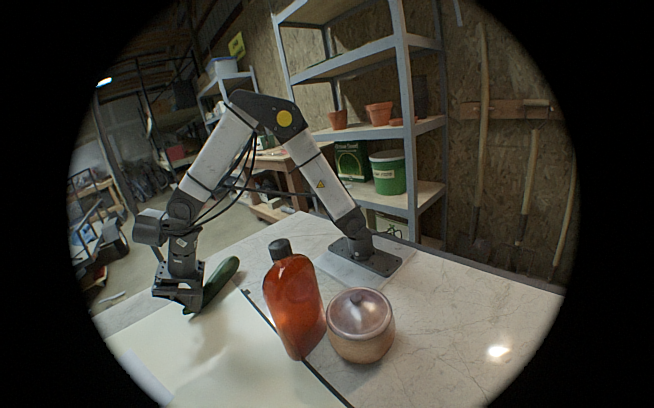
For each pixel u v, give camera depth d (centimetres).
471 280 44.2
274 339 40.8
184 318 49.2
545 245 110.9
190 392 32.3
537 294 36.3
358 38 148.0
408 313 40.7
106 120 617.4
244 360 37.4
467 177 133.4
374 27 136.1
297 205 189.0
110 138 636.8
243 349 39.6
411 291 45.4
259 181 346.8
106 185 421.2
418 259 53.9
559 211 99.6
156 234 40.5
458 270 47.6
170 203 38.7
